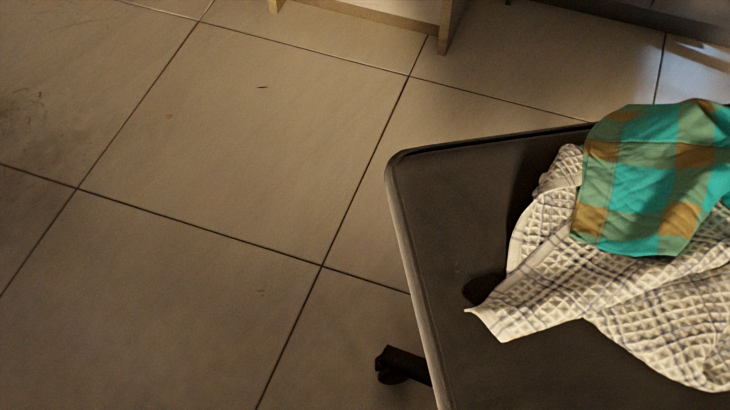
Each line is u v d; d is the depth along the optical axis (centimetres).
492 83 138.4
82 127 131.7
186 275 114.5
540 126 132.3
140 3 150.9
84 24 147.3
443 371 58.3
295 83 138.2
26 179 125.1
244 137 130.6
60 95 136.2
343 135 131.0
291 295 112.6
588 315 59.6
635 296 59.6
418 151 71.2
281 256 116.5
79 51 142.8
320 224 120.0
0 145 129.3
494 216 65.6
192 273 114.7
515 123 132.7
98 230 119.2
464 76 139.4
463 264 62.7
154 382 104.6
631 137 68.4
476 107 134.9
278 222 120.2
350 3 140.0
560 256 62.2
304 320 110.1
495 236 64.5
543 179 67.3
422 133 131.3
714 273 59.2
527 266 62.2
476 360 57.9
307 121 132.8
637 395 55.9
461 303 60.8
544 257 62.4
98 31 146.1
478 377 57.2
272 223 120.1
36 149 128.8
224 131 131.3
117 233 118.9
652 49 143.8
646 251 60.0
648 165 65.8
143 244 117.7
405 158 70.5
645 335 57.5
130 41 144.5
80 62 141.1
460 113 134.0
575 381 56.5
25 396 103.2
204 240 118.2
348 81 138.6
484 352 58.2
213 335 108.7
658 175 64.9
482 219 65.4
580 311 58.3
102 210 121.4
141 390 103.9
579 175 65.7
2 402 102.6
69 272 114.7
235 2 151.2
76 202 122.3
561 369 57.2
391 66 140.9
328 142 130.0
